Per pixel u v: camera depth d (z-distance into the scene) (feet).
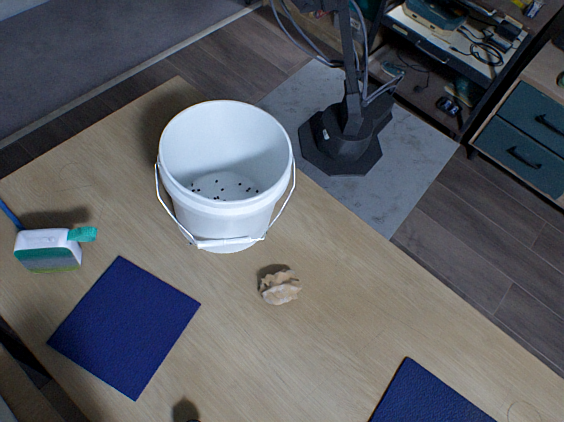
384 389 2.285
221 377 2.209
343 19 2.510
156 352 2.215
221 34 7.359
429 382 2.319
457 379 2.363
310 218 2.782
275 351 2.314
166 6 7.566
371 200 3.297
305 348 2.344
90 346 2.186
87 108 6.129
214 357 2.256
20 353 3.031
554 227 6.139
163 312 2.327
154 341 2.242
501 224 6.034
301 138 3.489
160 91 3.185
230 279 2.494
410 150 3.622
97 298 2.318
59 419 1.899
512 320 5.281
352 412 2.203
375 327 2.458
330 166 3.378
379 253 2.715
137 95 6.381
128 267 2.433
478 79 5.484
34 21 6.935
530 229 6.058
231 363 2.252
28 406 1.906
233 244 2.374
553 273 5.723
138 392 2.105
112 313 2.288
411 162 3.554
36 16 7.004
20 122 5.847
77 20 7.078
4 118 5.847
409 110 6.993
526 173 5.882
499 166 6.616
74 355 2.153
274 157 2.496
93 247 2.482
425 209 5.992
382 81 6.529
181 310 2.346
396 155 3.571
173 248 2.547
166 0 7.656
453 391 2.310
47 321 2.234
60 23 6.988
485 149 6.097
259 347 2.314
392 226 3.198
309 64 4.020
